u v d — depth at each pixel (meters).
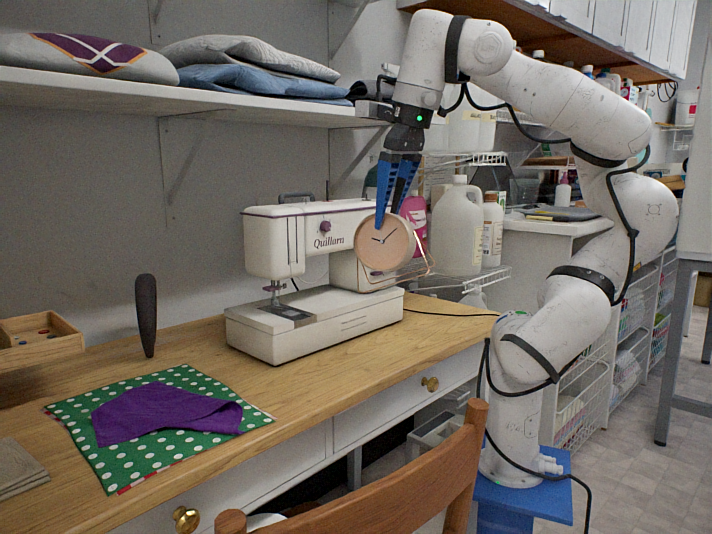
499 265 1.630
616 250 0.808
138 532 0.632
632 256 0.772
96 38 0.733
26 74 0.643
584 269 0.815
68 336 0.797
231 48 0.898
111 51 0.732
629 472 1.850
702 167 1.770
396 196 0.851
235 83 0.919
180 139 1.156
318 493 1.693
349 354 1.016
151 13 1.066
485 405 0.591
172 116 1.065
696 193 1.793
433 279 1.803
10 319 0.890
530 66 0.799
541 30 1.981
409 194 1.818
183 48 0.939
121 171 1.072
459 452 0.563
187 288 1.225
